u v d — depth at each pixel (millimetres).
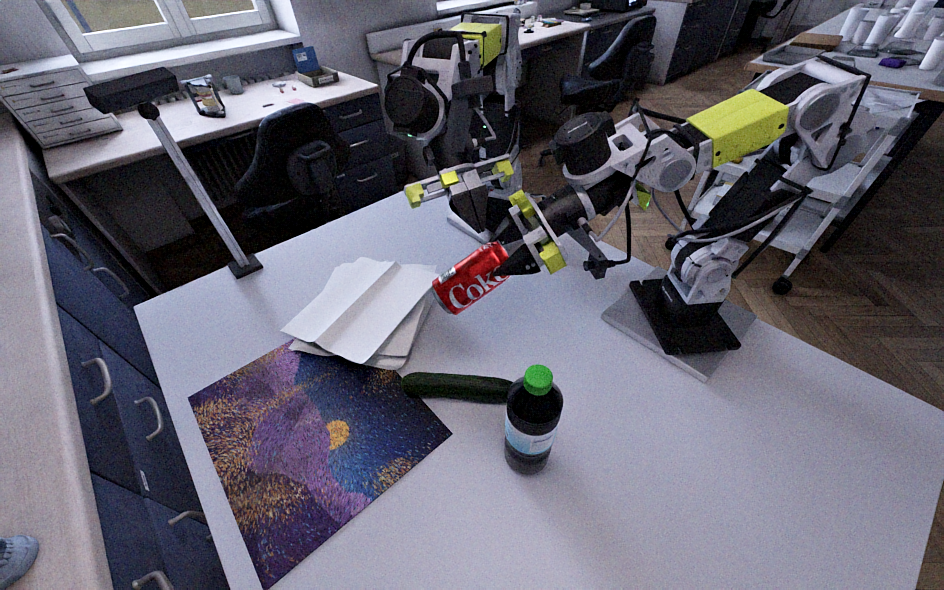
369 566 443
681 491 489
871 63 1875
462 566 440
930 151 3038
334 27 2385
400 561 445
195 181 690
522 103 3966
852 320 1828
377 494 497
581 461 520
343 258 860
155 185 2173
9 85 1452
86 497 511
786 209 1970
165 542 648
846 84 379
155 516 672
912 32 2182
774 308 1900
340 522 475
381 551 453
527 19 3251
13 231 968
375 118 2214
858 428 540
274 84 2131
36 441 556
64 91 1554
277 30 2403
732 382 599
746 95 437
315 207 1660
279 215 1657
